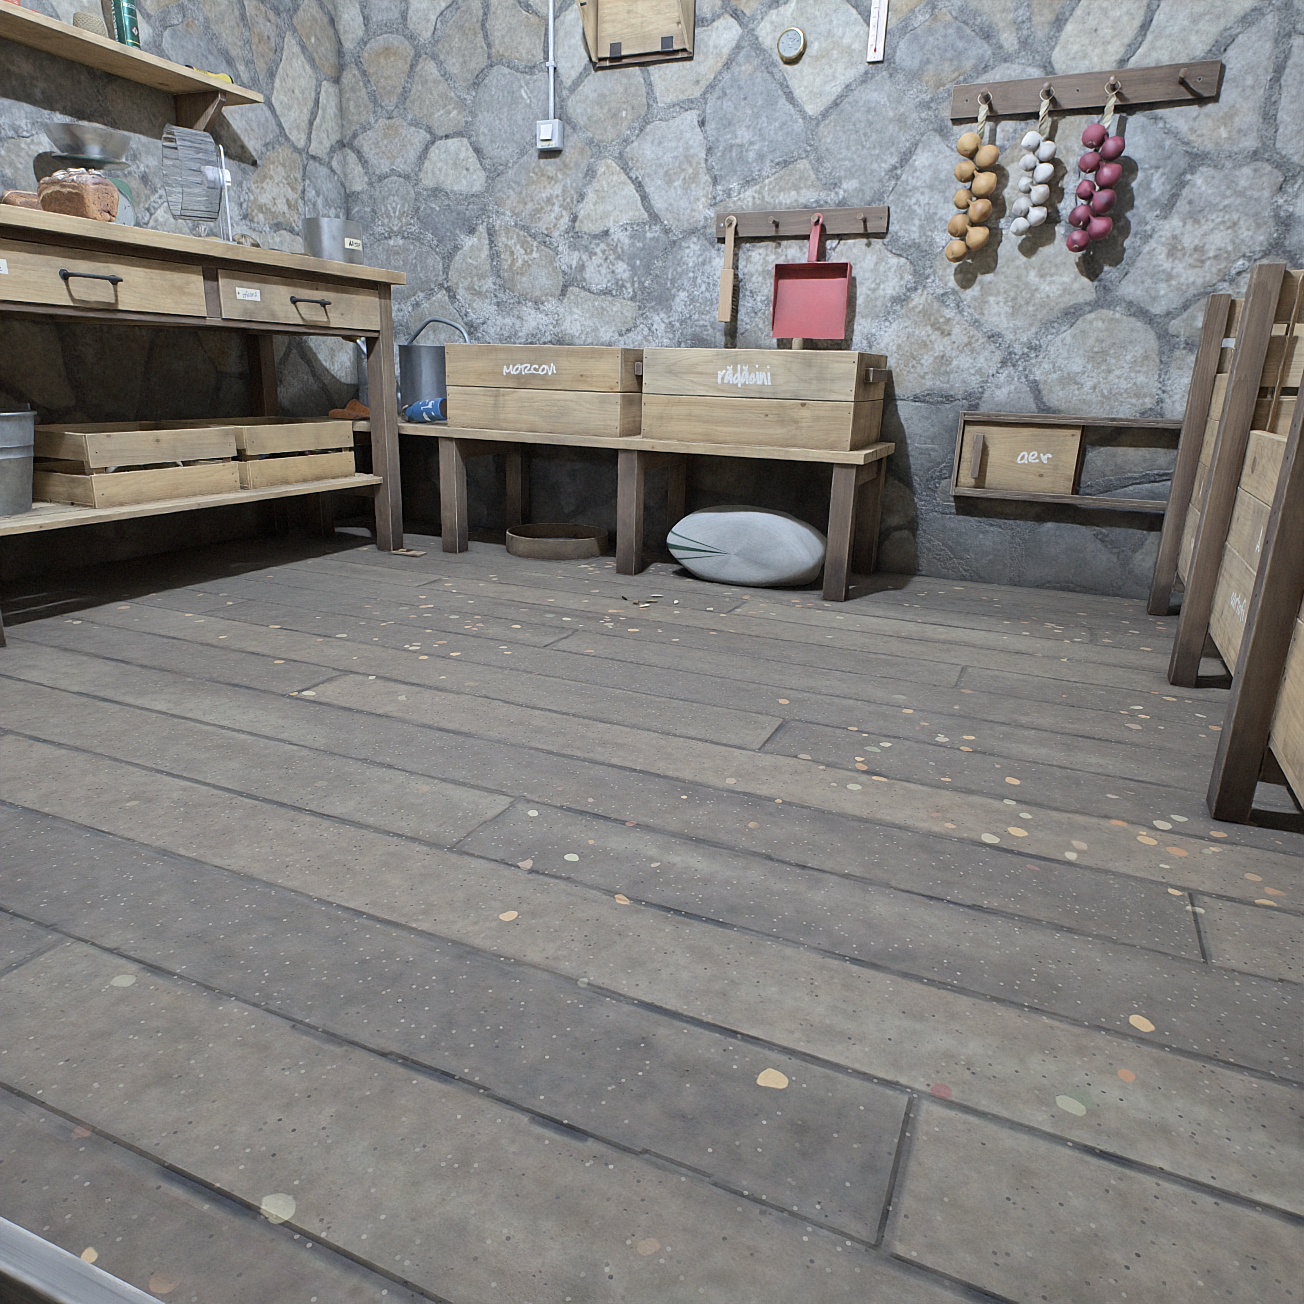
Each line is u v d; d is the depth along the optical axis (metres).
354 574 2.676
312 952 0.964
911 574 2.890
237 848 1.164
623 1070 0.814
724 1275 0.634
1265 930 1.056
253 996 0.896
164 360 2.806
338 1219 0.667
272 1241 0.651
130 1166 0.708
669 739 1.549
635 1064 0.821
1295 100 2.246
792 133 2.714
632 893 1.090
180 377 2.863
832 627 2.267
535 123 3.024
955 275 2.630
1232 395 1.737
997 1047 0.857
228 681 1.763
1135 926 1.054
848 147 2.661
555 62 2.937
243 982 0.915
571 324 3.145
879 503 2.806
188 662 1.862
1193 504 2.315
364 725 1.566
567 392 2.714
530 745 1.506
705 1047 0.845
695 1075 0.811
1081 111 2.421
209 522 3.038
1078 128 2.431
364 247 3.408
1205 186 2.353
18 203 2.093
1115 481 2.599
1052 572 2.720
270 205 3.079
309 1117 0.755
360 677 1.809
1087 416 2.539
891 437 2.810
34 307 1.891
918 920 1.052
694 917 1.047
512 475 3.295
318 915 1.028
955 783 1.412
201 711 1.607
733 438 2.543
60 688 1.699
